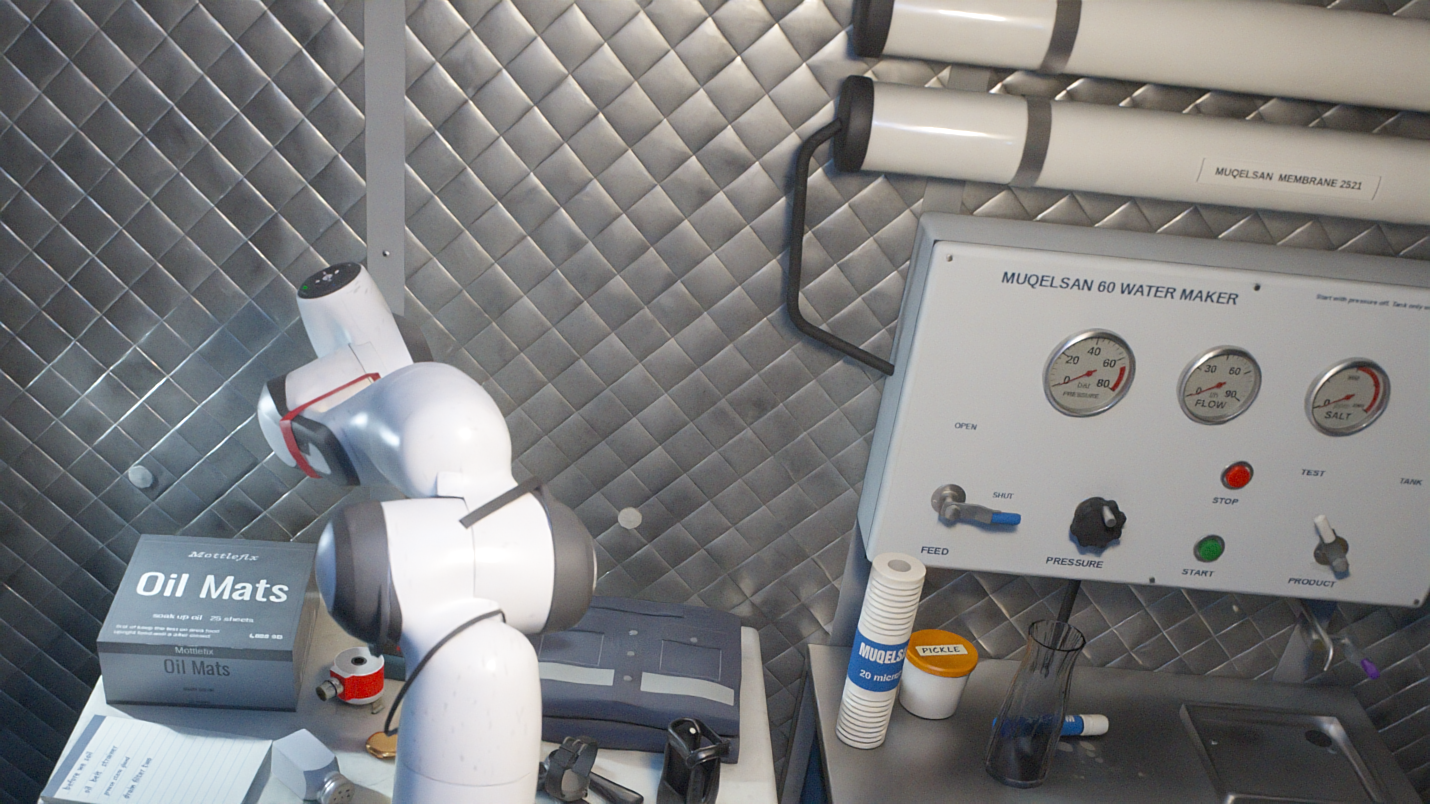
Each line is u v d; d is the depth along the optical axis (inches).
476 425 45.27
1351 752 75.76
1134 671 80.86
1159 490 69.18
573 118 63.75
